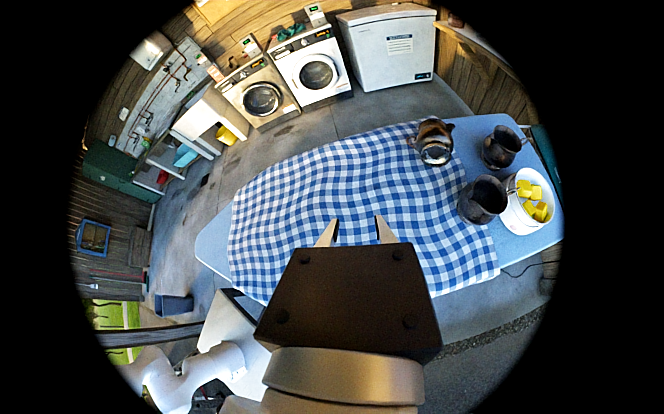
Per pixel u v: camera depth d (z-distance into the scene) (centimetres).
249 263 40.3
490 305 69.0
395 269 7.2
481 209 18.4
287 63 116.4
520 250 18.4
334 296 6.8
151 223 293.3
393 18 72.4
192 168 257.7
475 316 71.8
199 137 184.3
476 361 60.1
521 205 15.6
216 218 50.5
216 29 94.4
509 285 65.8
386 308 5.6
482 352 60.5
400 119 131.5
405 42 91.5
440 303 85.2
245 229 43.9
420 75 122.9
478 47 30.3
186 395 24.6
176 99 158.9
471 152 27.1
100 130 129.7
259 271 38.6
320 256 9.4
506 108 59.7
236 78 120.4
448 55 87.4
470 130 28.0
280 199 42.0
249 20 95.8
